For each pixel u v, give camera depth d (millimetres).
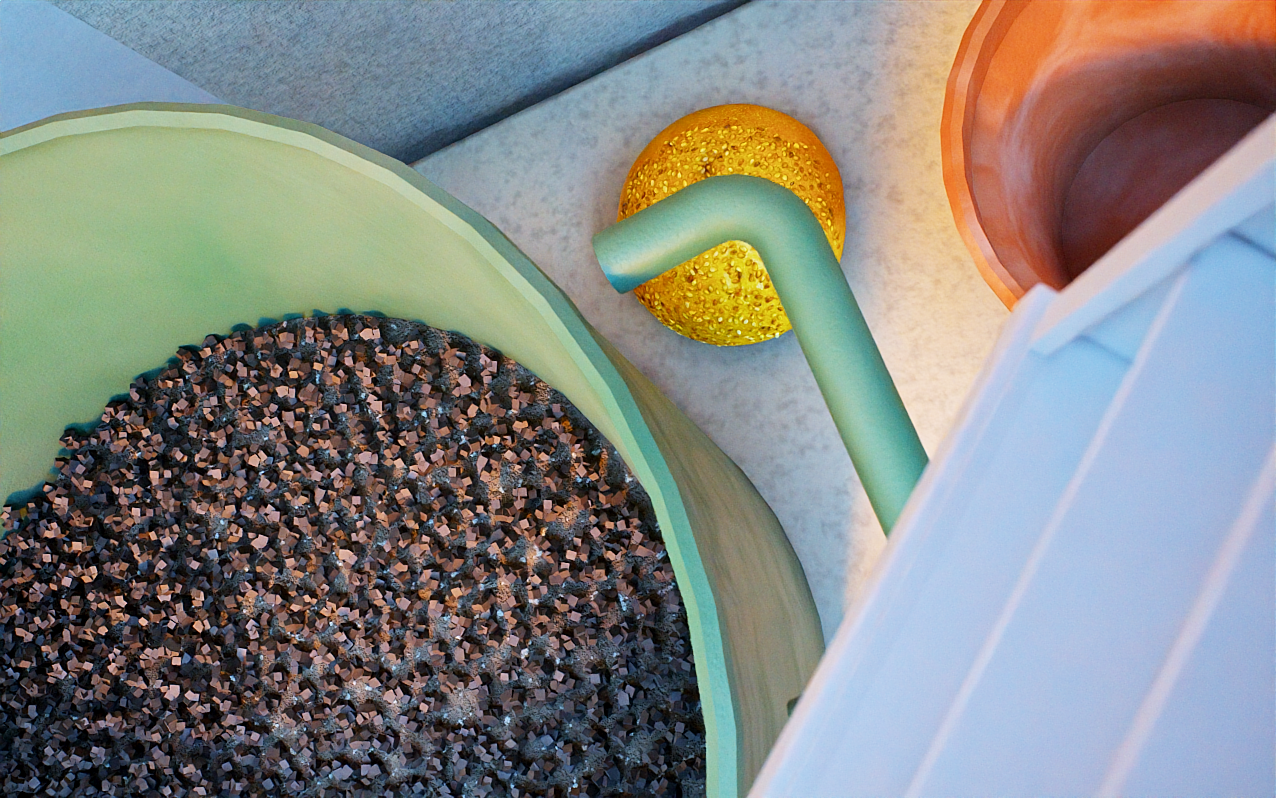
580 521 325
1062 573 88
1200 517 88
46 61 387
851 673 118
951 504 120
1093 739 86
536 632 321
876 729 117
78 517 359
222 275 336
